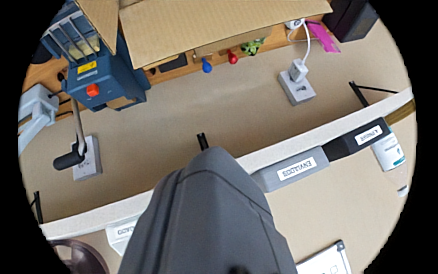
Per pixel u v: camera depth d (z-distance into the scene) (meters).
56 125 0.544
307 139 0.270
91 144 0.485
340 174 0.484
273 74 0.600
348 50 0.644
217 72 0.604
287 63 0.616
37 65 0.340
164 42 0.215
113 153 0.511
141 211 0.238
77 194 0.470
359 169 0.488
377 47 0.658
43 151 0.513
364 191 0.466
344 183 0.475
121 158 0.506
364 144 0.297
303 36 0.618
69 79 0.299
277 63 0.616
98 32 0.157
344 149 0.303
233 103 0.563
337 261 0.399
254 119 0.544
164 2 0.220
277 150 0.265
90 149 0.480
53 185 0.476
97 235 0.434
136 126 0.539
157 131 0.533
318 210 0.453
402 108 0.359
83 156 0.330
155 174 0.490
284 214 0.452
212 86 0.585
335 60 0.624
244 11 0.222
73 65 0.315
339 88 0.582
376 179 0.476
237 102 0.564
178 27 0.217
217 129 0.534
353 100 0.566
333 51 0.500
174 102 0.566
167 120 0.545
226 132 0.530
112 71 0.312
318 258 0.402
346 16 0.456
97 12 0.156
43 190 0.470
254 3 0.224
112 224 0.280
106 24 0.174
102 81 0.303
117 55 0.374
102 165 0.499
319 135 0.272
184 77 0.598
